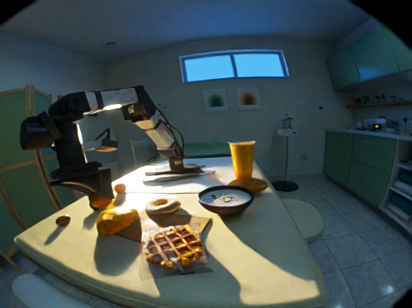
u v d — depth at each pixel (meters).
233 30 1.304
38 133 0.191
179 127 2.152
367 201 1.045
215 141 1.490
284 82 1.638
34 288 0.146
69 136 0.249
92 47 1.320
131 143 1.863
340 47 1.073
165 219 0.355
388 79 0.589
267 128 1.926
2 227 0.613
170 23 1.112
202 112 2.017
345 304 0.276
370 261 0.465
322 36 1.034
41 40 0.732
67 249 0.236
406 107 0.594
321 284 0.124
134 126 2.270
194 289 0.160
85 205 0.458
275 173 2.121
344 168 1.412
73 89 1.483
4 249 0.524
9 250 0.565
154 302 0.140
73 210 0.421
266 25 1.092
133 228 0.320
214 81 1.825
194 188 0.547
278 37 1.349
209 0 0.687
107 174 0.302
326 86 1.502
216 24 1.172
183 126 2.137
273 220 0.308
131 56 1.842
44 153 1.039
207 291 0.155
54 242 0.253
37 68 0.903
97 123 2.001
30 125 0.180
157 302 0.139
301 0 0.436
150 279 0.181
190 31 1.337
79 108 0.245
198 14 0.952
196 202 0.440
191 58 1.795
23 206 0.873
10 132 0.741
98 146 0.321
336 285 0.427
